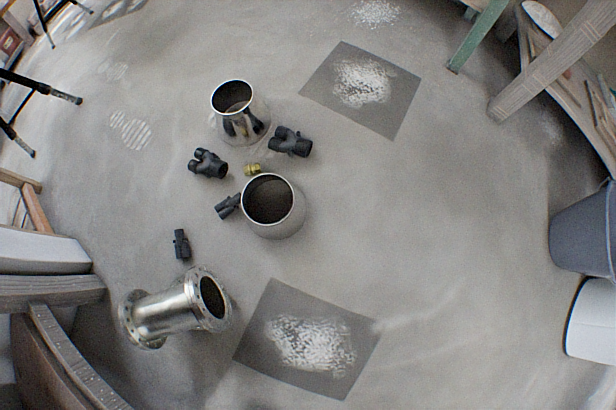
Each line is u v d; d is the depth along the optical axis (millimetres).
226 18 710
